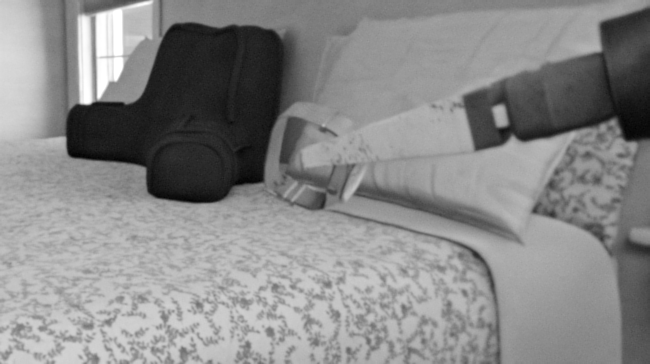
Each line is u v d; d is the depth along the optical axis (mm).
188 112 1510
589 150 1120
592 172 1114
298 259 889
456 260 939
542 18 1080
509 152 1033
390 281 873
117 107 1881
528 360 938
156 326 726
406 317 852
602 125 1110
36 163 1874
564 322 957
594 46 1018
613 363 1024
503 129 319
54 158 1965
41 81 4016
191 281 815
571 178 1139
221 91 1481
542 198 1175
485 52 1113
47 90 4042
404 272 897
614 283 1044
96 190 1433
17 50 3919
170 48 1772
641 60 289
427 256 938
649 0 1137
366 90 1324
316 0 1917
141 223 1122
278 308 789
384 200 1283
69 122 1944
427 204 1164
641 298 1187
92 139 1897
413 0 1598
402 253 948
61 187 1482
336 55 1729
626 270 1206
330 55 1757
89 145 1904
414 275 896
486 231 1061
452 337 879
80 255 932
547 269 965
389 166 1207
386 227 1076
